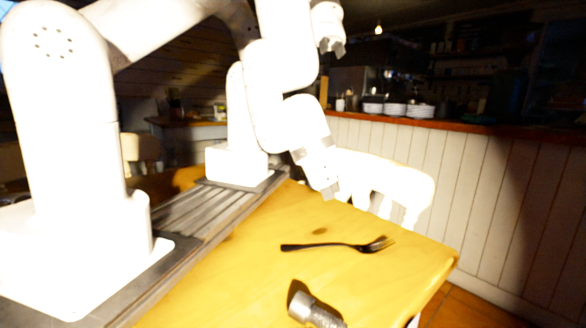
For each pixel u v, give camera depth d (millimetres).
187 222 426
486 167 1272
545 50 5181
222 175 601
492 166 1253
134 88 2823
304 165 411
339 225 518
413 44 2124
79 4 2472
